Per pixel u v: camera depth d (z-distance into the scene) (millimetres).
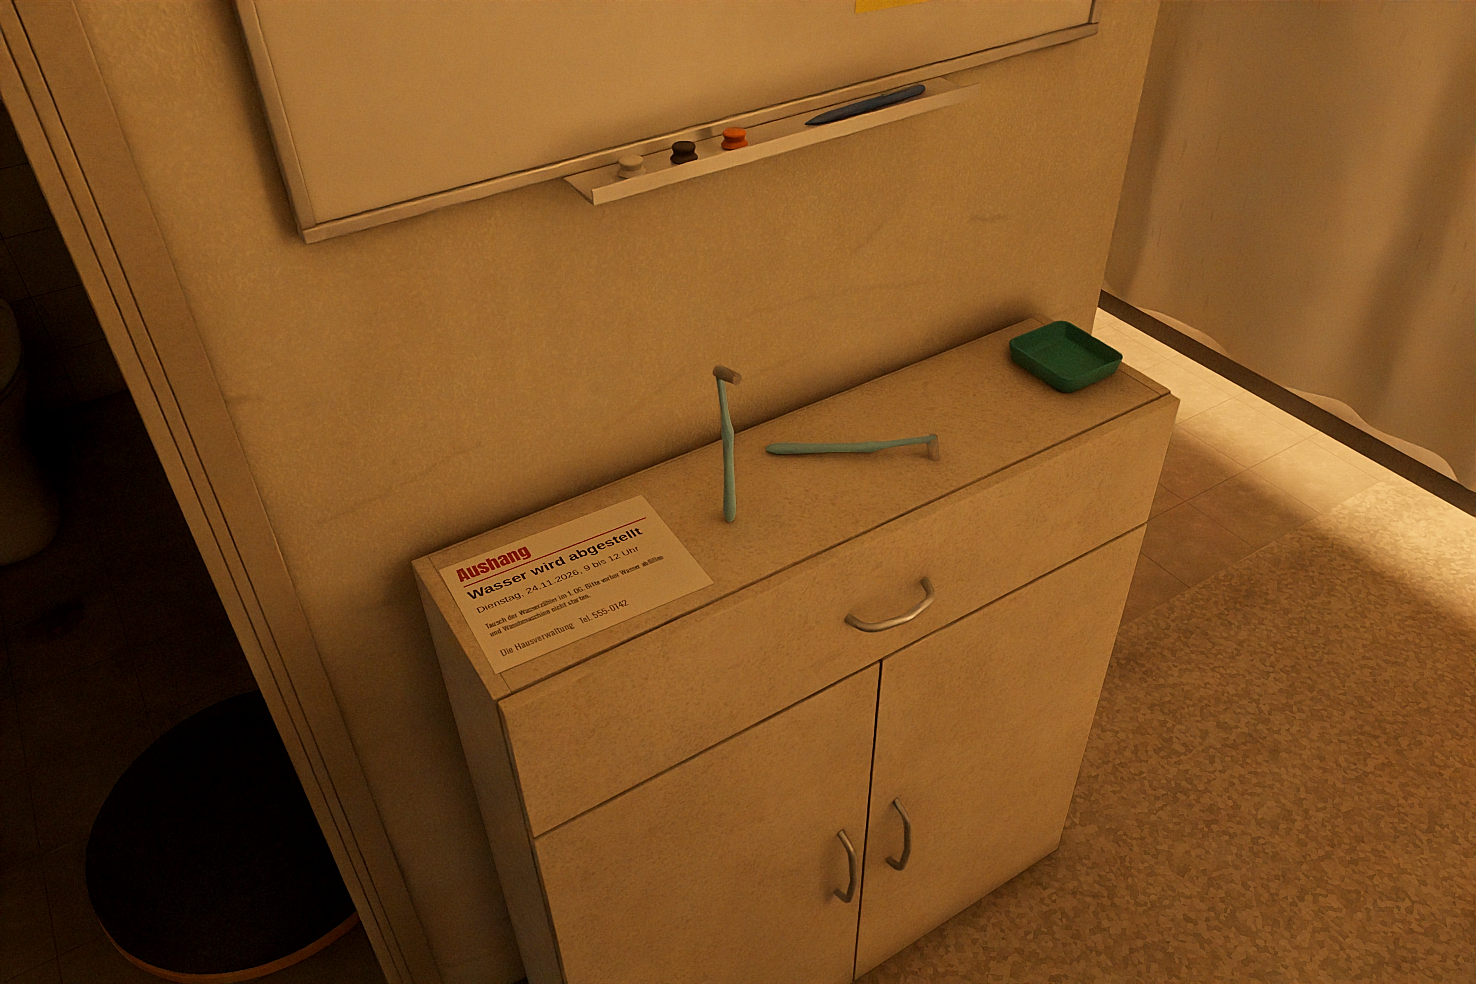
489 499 1089
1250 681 2023
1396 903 1686
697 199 1032
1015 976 1615
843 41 1010
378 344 938
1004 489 1136
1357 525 2338
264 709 1680
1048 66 1179
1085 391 1242
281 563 992
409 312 938
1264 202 1266
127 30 725
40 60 702
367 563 1052
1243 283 1326
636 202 999
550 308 1010
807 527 1079
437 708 1203
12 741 1992
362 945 1677
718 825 1185
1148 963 1624
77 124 731
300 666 1064
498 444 1060
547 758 976
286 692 1072
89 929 1709
